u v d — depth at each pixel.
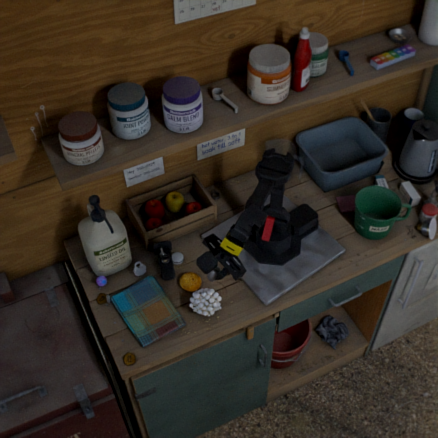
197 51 1.925
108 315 2.029
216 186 2.409
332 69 2.075
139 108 1.792
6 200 1.998
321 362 2.716
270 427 2.667
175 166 2.253
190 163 2.278
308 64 1.930
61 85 1.786
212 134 1.880
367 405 2.718
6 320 2.161
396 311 2.621
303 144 2.455
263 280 2.086
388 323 2.680
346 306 2.862
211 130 1.878
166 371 2.002
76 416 2.035
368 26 2.186
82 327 2.136
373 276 2.217
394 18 2.217
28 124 1.829
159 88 1.962
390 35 2.194
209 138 1.886
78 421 2.067
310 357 2.735
